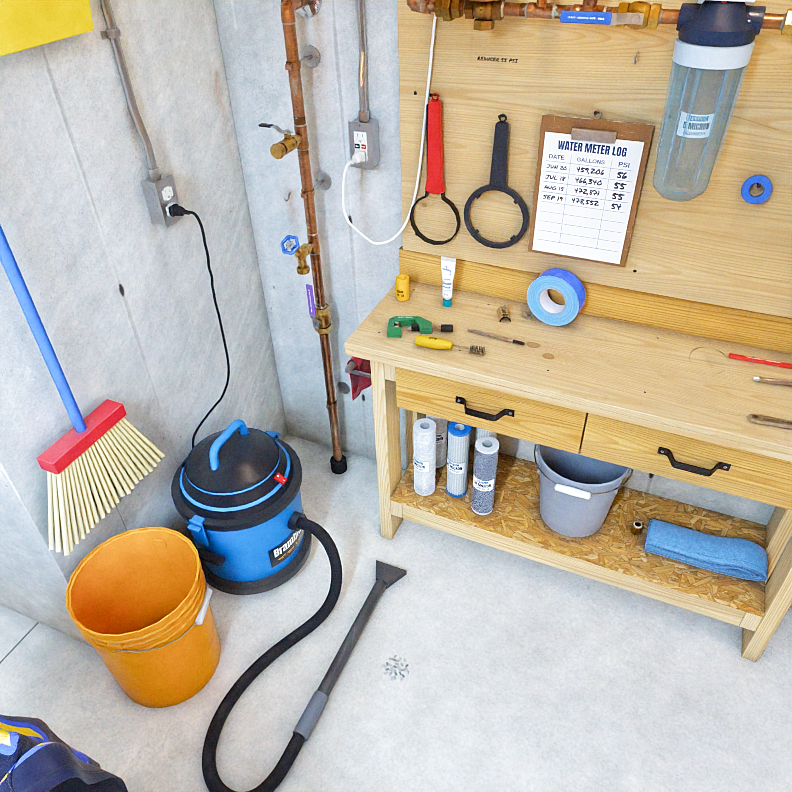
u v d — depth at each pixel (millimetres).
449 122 1498
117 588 1722
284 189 1835
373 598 1881
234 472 1708
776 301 1437
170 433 1839
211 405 1987
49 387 1423
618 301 1607
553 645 1793
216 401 2006
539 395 1454
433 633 1830
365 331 1632
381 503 1995
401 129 1554
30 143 1250
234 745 1613
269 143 1768
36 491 1457
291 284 2031
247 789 1536
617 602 1890
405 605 1901
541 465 1754
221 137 1744
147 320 1651
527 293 1620
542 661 1759
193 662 1639
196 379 1889
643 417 1376
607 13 1123
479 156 1516
